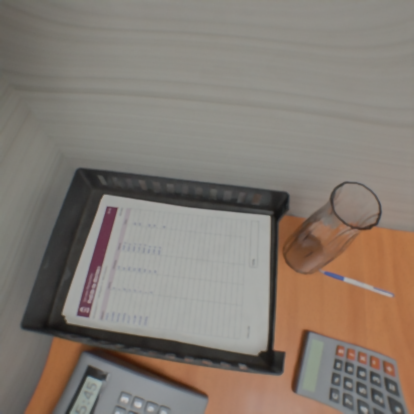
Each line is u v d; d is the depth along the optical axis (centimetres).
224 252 43.3
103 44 26.9
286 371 42.3
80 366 36.5
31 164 39.7
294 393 40.9
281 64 26.3
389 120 30.1
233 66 27.5
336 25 22.3
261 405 40.3
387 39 23.1
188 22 23.8
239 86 29.7
